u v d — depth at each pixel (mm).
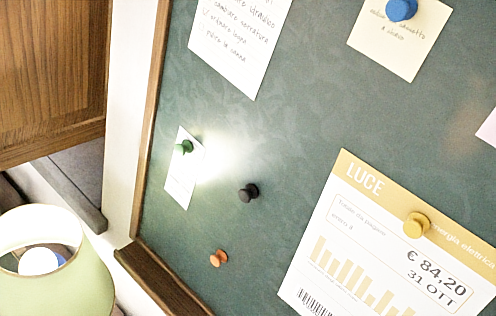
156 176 821
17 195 1352
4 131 880
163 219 863
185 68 656
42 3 771
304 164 577
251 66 571
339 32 475
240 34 563
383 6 434
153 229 904
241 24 556
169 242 882
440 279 509
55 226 915
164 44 660
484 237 457
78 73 914
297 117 556
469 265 479
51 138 971
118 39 757
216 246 780
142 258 929
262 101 583
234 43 575
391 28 437
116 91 822
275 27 525
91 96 978
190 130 704
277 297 722
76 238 953
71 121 988
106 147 928
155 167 811
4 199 1331
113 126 877
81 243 780
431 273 514
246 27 553
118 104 835
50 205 821
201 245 811
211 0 573
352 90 492
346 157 529
